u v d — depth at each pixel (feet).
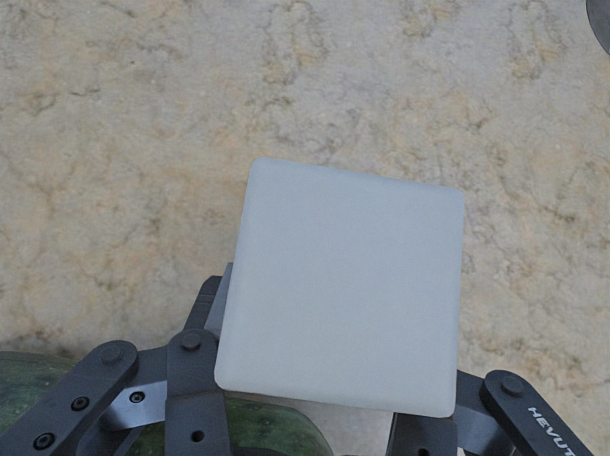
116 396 0.314
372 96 0.636
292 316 0.247
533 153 0.641
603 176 0.644
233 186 0.585
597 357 0.581
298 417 0.434
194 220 0.569
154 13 0.632
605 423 0.563
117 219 0.560
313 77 0.634
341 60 0.645
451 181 0.618
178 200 0.573
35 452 0.259
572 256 0.610
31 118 0.579
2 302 0.525
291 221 0.260
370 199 0.268
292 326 0.246
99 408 0.297
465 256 0.595
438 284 0.260
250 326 0.244
